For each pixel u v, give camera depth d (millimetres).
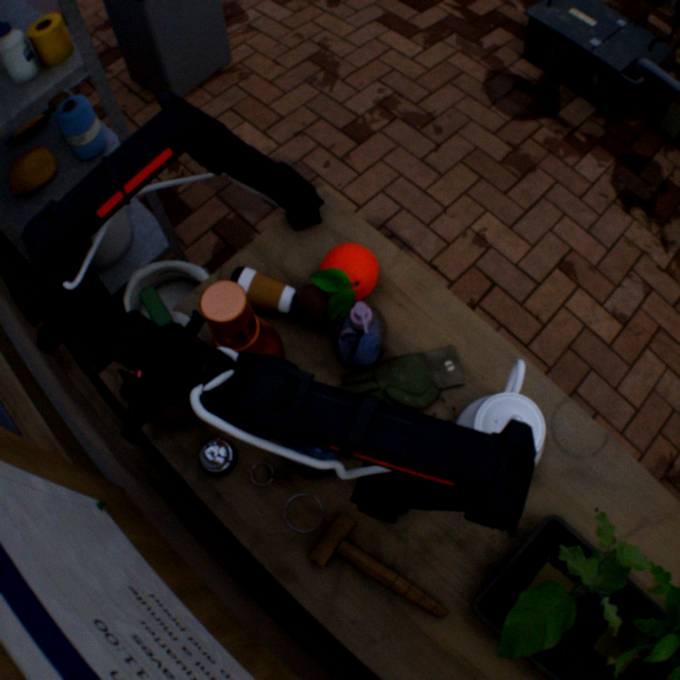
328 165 2235
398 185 2193
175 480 1787
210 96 2406
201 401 577
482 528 899
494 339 1021
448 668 813
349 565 881
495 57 2490
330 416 542
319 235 1105
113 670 277
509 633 675
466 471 519
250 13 2646
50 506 413
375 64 2464
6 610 228
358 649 829
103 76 1210
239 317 740
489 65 2466
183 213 2165
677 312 1985
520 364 860
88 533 447
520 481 570
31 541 325
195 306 1053
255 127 2327
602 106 2335
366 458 554
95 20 2712
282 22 2604
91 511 508
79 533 426
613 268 2052
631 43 2178
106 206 691
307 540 897
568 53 2250
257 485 932
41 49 1093
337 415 542
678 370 1896
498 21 2608
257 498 924
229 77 2450
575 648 812
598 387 1880
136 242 1908
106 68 2529
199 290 1066
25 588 266
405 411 543
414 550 889
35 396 723
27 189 1435
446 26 2583
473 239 2099
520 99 2377
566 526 852
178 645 407
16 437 470
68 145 1532
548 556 877
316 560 858
